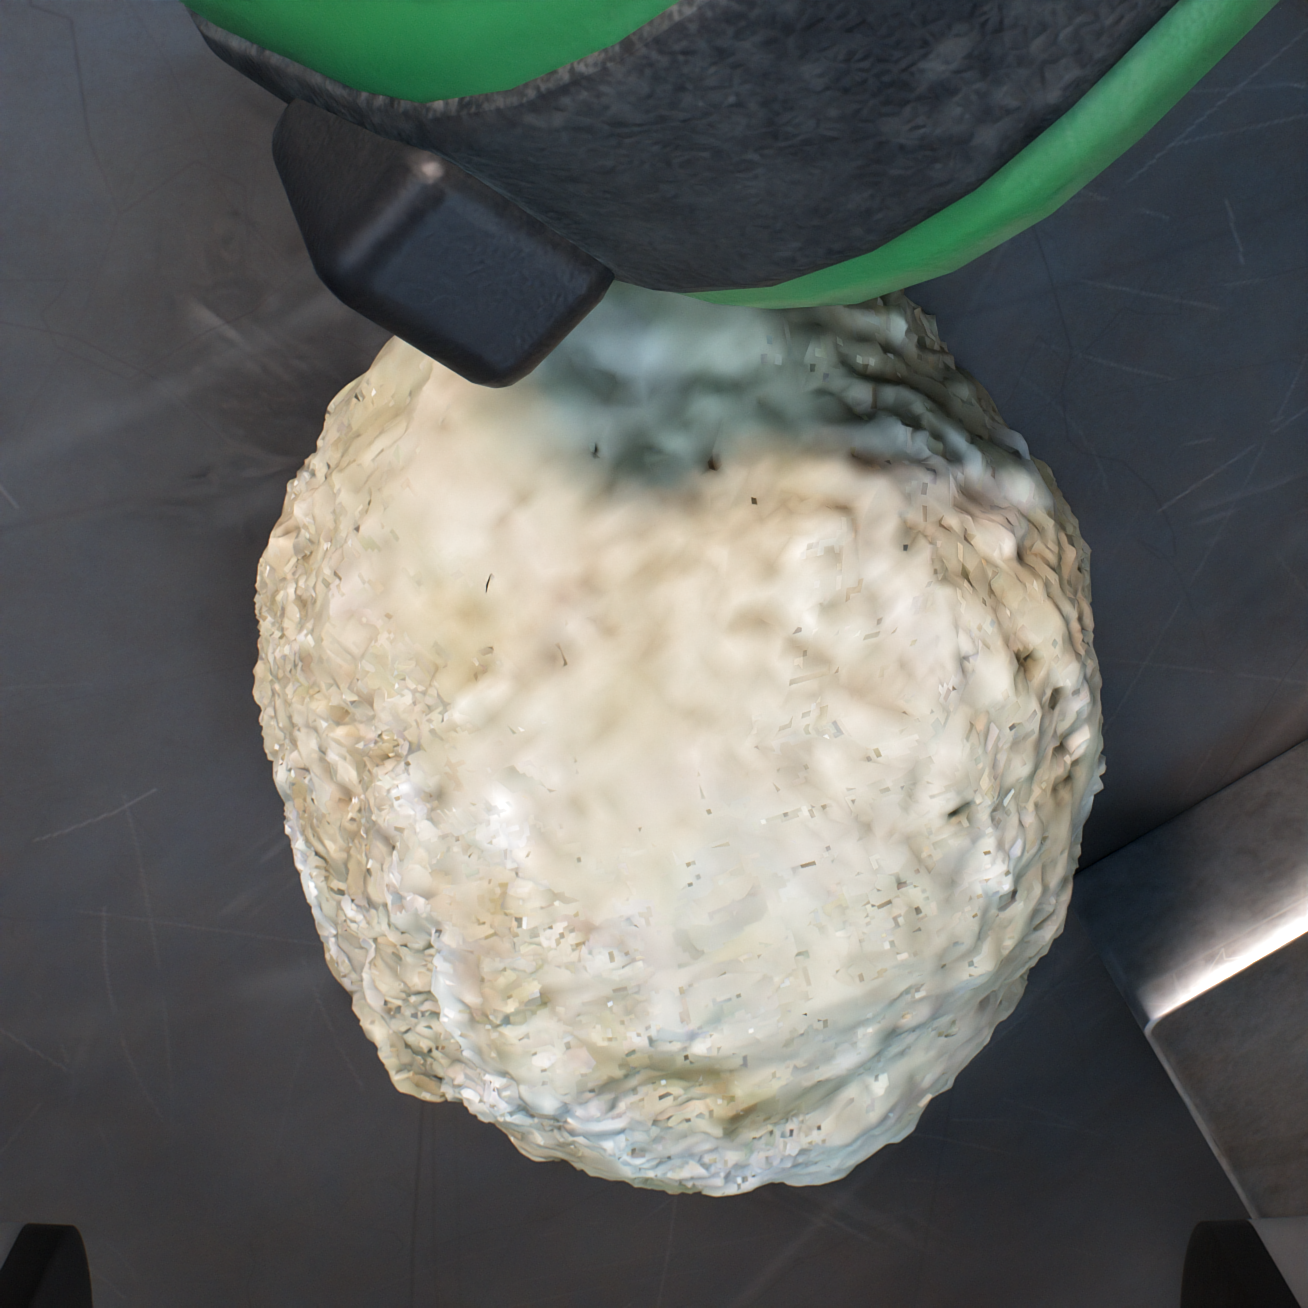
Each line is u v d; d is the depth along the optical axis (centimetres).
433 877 19.2
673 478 19.2
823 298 16.0
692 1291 32.4
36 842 24.7
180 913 25.8
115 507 22.9
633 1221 31.2
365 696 19.4
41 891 25.1
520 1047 19.5
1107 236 25.1
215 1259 29.0
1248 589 28.5
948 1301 34.6
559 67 14.2
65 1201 27.7
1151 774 29.7
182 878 25.6
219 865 25.7
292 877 26.1
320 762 20.1
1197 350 26.3
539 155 14.7
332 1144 28.6
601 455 19.1
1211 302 26.0
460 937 19.2
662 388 19.5
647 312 19.6
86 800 24.6
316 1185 28.9
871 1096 21.3
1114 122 15.1
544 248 15.7
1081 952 31.1
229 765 25.0
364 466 19.6
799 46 13.9
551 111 14.3
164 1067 27.0
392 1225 29.7
